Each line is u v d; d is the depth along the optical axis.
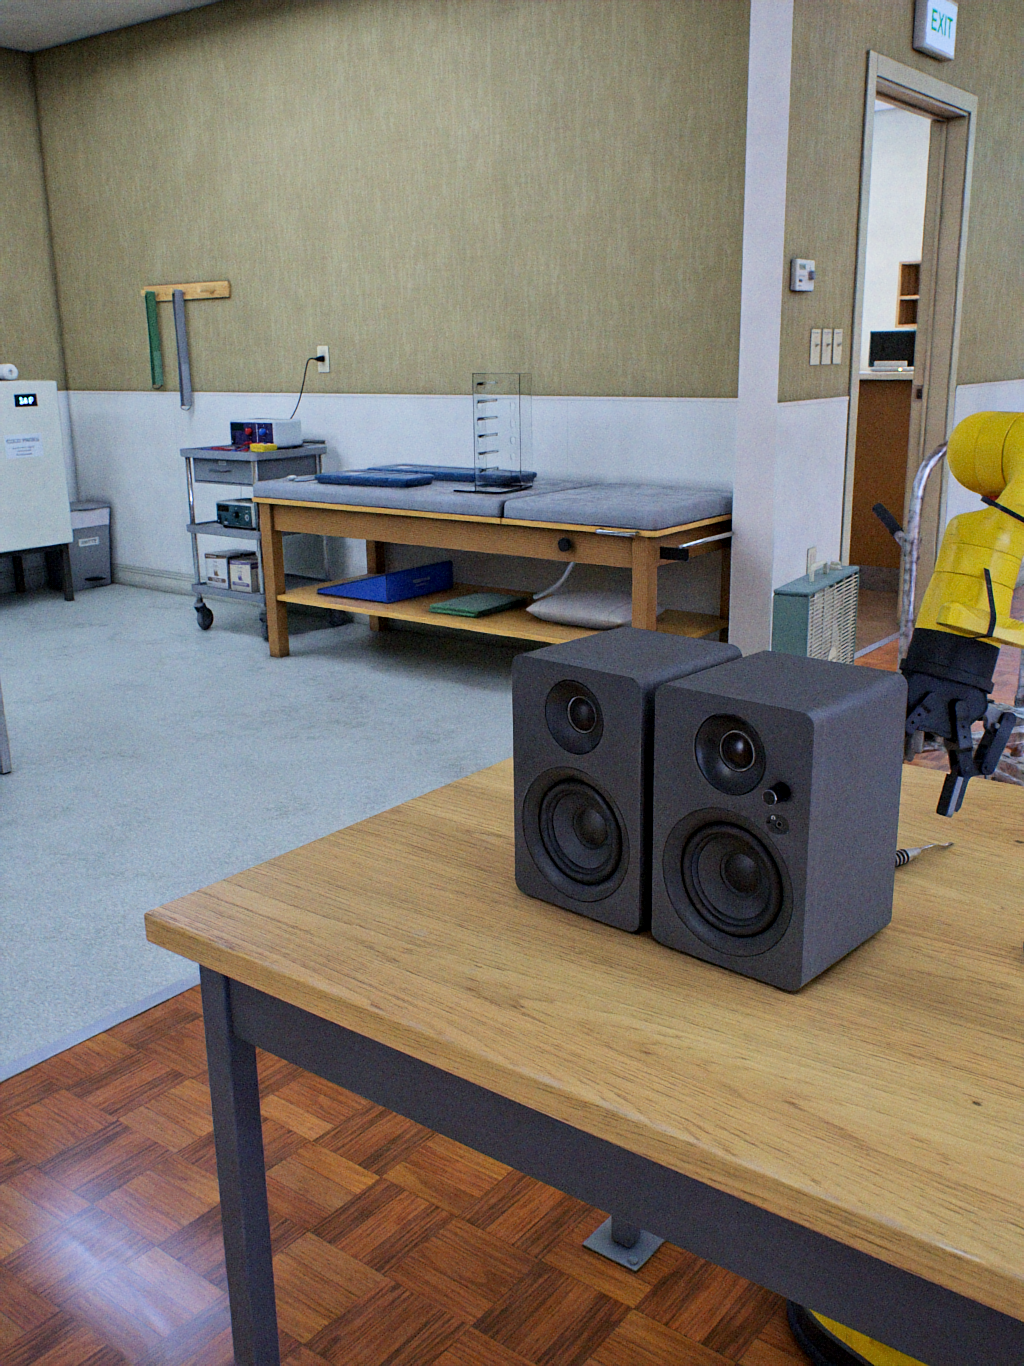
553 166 4.686
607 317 4.687
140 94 5.986
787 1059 0.828
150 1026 2.365
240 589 5.560
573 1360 1.568
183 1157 1.978
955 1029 0.861
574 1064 0.827
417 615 4.699
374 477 4.759
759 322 4.006
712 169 4.305
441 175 5.010
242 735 4.153
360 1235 1.797
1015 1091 0.789
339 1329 1.625
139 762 3.896
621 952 0.979
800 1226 0.757
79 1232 1.813
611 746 0.980
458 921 1.036
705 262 4.396
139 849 3.211
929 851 1.162
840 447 4.452
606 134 4.522
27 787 3.688
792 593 3.656
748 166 3.915
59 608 6.293
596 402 4.789
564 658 1.012
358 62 5.140
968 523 1.093
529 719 1.035
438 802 1.309
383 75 5.077
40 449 6.155
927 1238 0.663
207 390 6.160
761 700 0.883
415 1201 1.866
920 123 8.280
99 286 6.498
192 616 6.047
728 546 4.440
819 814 0.878
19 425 6.049
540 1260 1.741
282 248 5.636
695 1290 1.681
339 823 3.365
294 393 5.777
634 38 4.374
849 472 4.538
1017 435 1.072
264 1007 1.048
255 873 1.139
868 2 4.112
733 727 0.908
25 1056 2.266
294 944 1.001
